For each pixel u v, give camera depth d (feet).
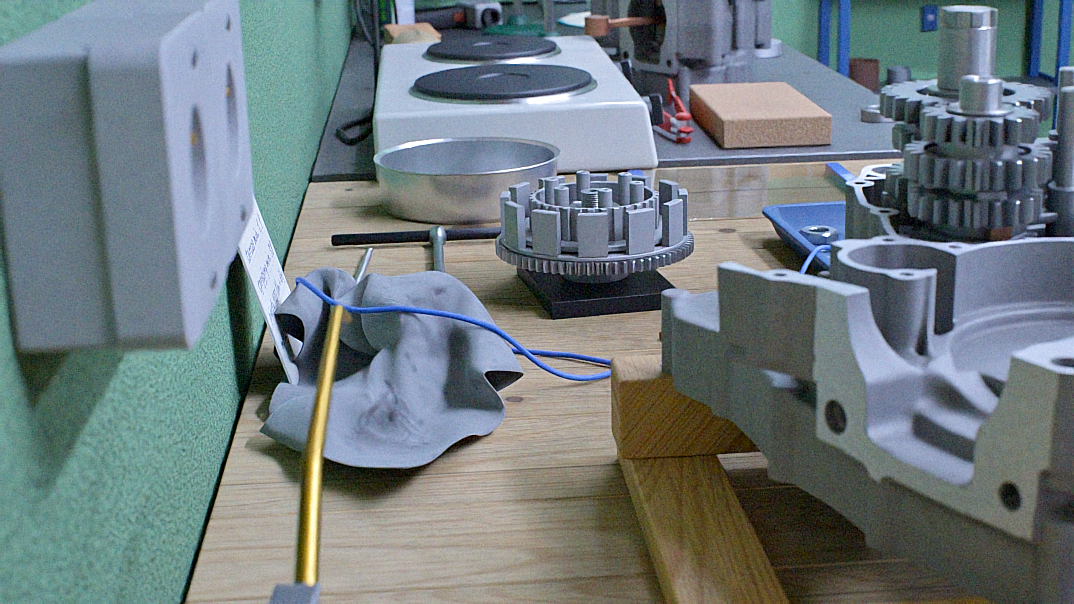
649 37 6.517
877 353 1.863
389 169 4.366
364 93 6.640
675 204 3.495
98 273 1.415
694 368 2.374
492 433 2.815
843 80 6.651
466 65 5.663
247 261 2.933
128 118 1.371
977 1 10.340
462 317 2.898
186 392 2.417
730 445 2.528
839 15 9.754
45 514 1.519
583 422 2.856
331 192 4.782
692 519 2.300
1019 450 1.637
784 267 3.830
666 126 5.494
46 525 1.521
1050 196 2.175
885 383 1.854
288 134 4.431
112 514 1.829
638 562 2.301
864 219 2.285
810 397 2.026
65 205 1.394
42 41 1.439
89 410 1.736
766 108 5.409
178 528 2.281
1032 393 1.608
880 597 2.174
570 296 3.498
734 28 6.291
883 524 1.860
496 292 3.685
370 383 2.839
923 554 1.820
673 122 5.413
